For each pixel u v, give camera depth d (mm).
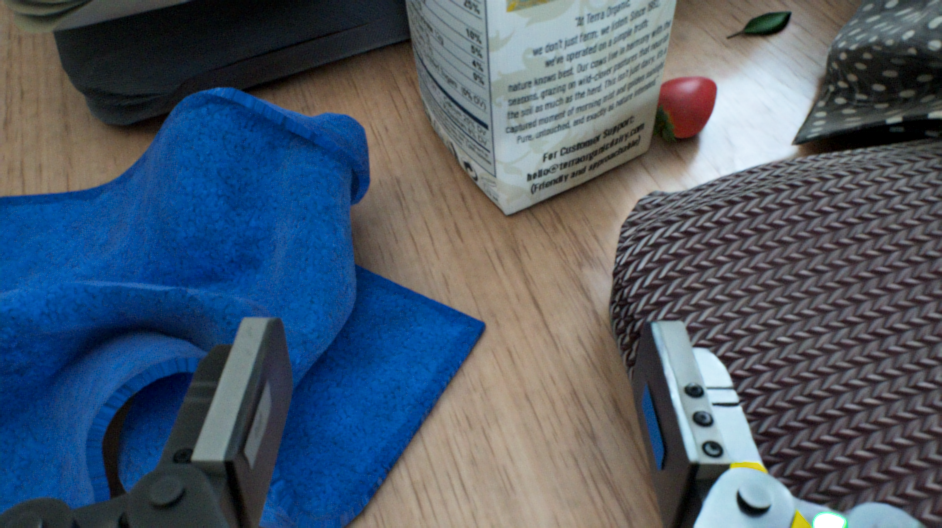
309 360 224
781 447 171
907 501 160
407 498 219
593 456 223
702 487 120
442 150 305
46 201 292
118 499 117
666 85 288
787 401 178
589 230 275
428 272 268
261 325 144
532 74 229
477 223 280
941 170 218
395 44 349
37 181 311
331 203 239
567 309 255
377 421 230
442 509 217
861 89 281
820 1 346
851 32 295
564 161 266
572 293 258
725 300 200
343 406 234
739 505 112
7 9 391
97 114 321
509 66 224
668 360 138
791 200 215
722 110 307
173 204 244
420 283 266
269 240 247
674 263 209
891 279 198
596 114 254
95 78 304
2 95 348
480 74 233
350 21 322
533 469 222
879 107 271
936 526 156
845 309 195
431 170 299
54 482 223
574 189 287
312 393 237
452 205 287
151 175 261
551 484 219
